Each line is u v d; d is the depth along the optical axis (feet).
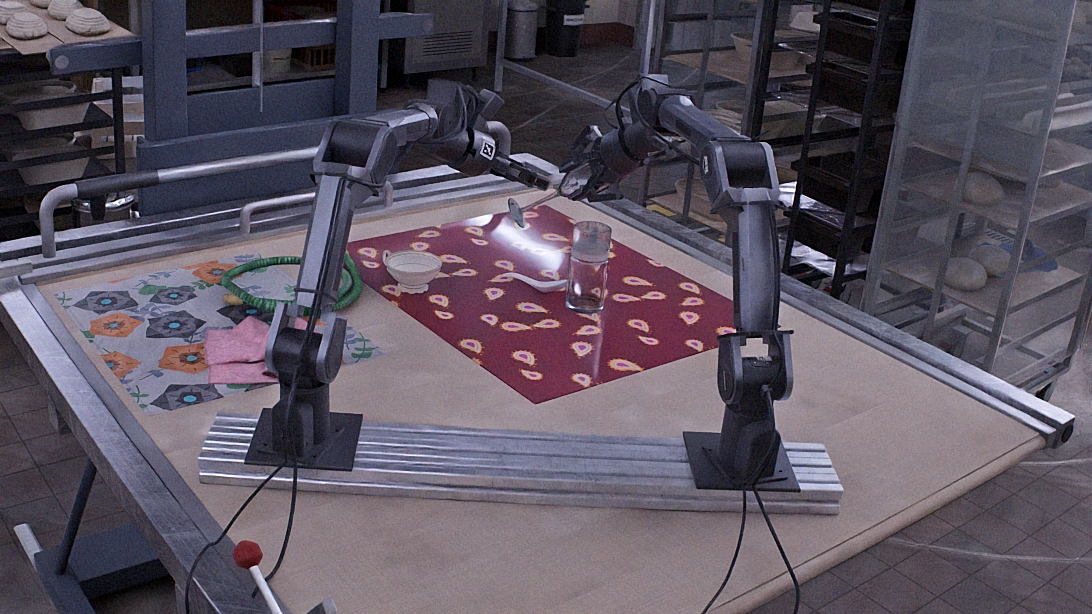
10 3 13.246
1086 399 12.625
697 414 5.770
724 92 24.215
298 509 4.772
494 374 5.974
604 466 5.026
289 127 7.900
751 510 4.999
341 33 8.139
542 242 7.675
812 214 12.106
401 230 7.702
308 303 4.793
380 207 7.859
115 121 12.960
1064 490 10.812
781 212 14.132
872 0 11.347
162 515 4.548
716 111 13.769
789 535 4.868
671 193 14.441
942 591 9.269
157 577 8.464
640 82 5.974
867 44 11.502
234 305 6.472
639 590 4.466
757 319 4.881
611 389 5.940
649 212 8.234
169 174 7.116
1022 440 5.737
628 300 6.938
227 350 5.882
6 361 11.521
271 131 7.825
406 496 4.917
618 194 6.330
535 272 7.213
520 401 5.757
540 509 4.923
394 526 4.726
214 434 5.013
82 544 8.439
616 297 6.965
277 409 4.765
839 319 6.921
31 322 5.963
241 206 7.744
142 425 5.246
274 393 5.627
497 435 5.201
